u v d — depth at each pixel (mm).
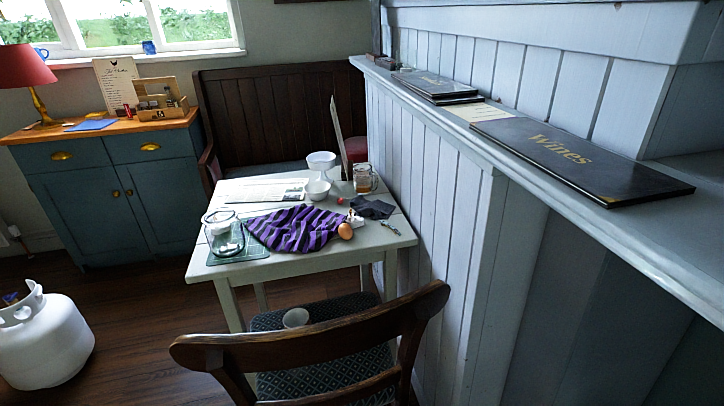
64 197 1904
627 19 444
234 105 2166
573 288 639
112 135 1801
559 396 755
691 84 429
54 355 1404
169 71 2048
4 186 2154
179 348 585
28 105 1981
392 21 1361
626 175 417
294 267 1060
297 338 578
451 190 796
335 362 986
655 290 638
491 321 802
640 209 367
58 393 1472
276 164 2239
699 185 406
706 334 700
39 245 2356
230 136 2250
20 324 1350
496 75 760
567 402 776
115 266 2208
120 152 1848
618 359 732
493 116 678
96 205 1961
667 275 300
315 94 2238
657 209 365
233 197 1306
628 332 689
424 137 919
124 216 2016
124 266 2204
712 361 696
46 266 2239
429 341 1130
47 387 1491
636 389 819
